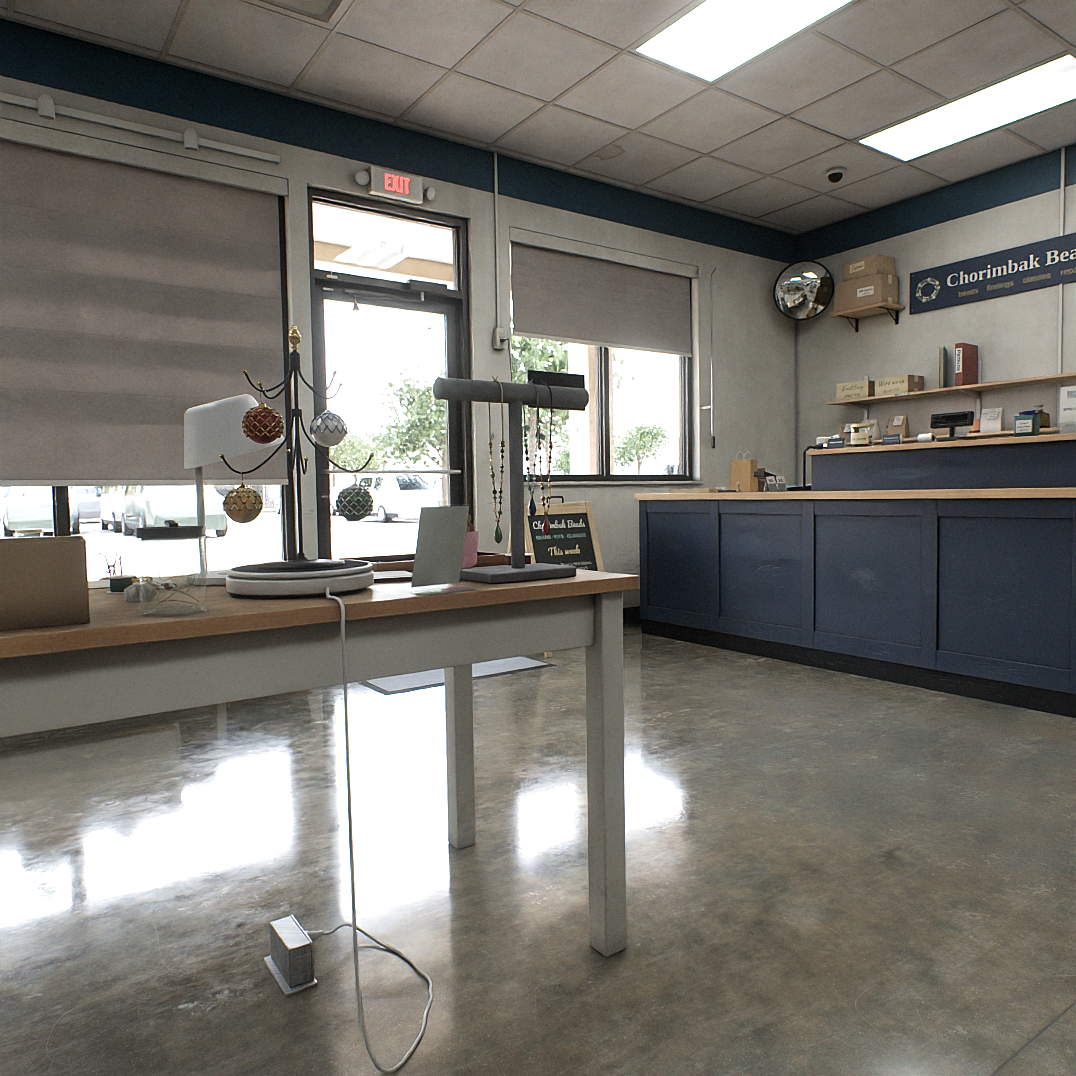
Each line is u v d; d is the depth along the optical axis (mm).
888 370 6015
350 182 4414
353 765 2736
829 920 1703
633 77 4069
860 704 3404
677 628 4944
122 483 3839
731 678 3914
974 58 3944
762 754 2780
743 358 6308
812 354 6554
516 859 2011
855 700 3469
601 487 5513
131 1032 1381
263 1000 1463
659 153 4988
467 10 3484
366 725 3213
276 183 4187
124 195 3824
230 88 4037
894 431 5796
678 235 5860
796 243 6636
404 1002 1450
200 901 1827
